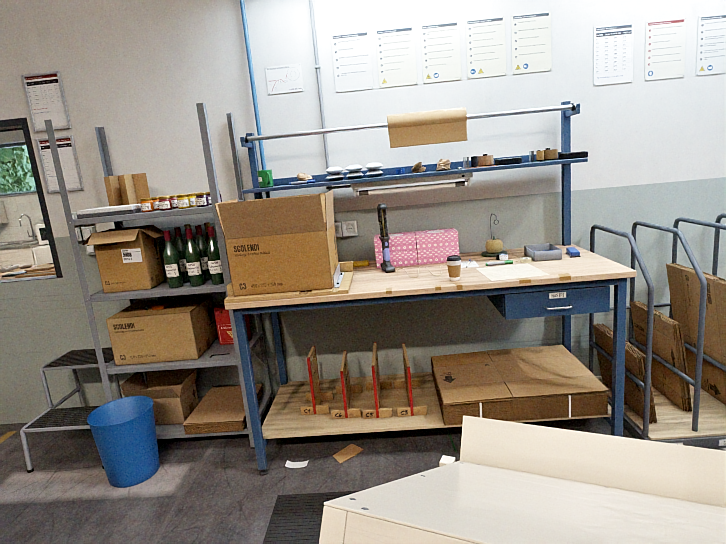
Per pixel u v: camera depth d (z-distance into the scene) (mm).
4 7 2616
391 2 2538
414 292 2105
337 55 2602
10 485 2486
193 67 2648
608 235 2760
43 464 2655
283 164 2744
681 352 2367
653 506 795
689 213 2716
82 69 2672
